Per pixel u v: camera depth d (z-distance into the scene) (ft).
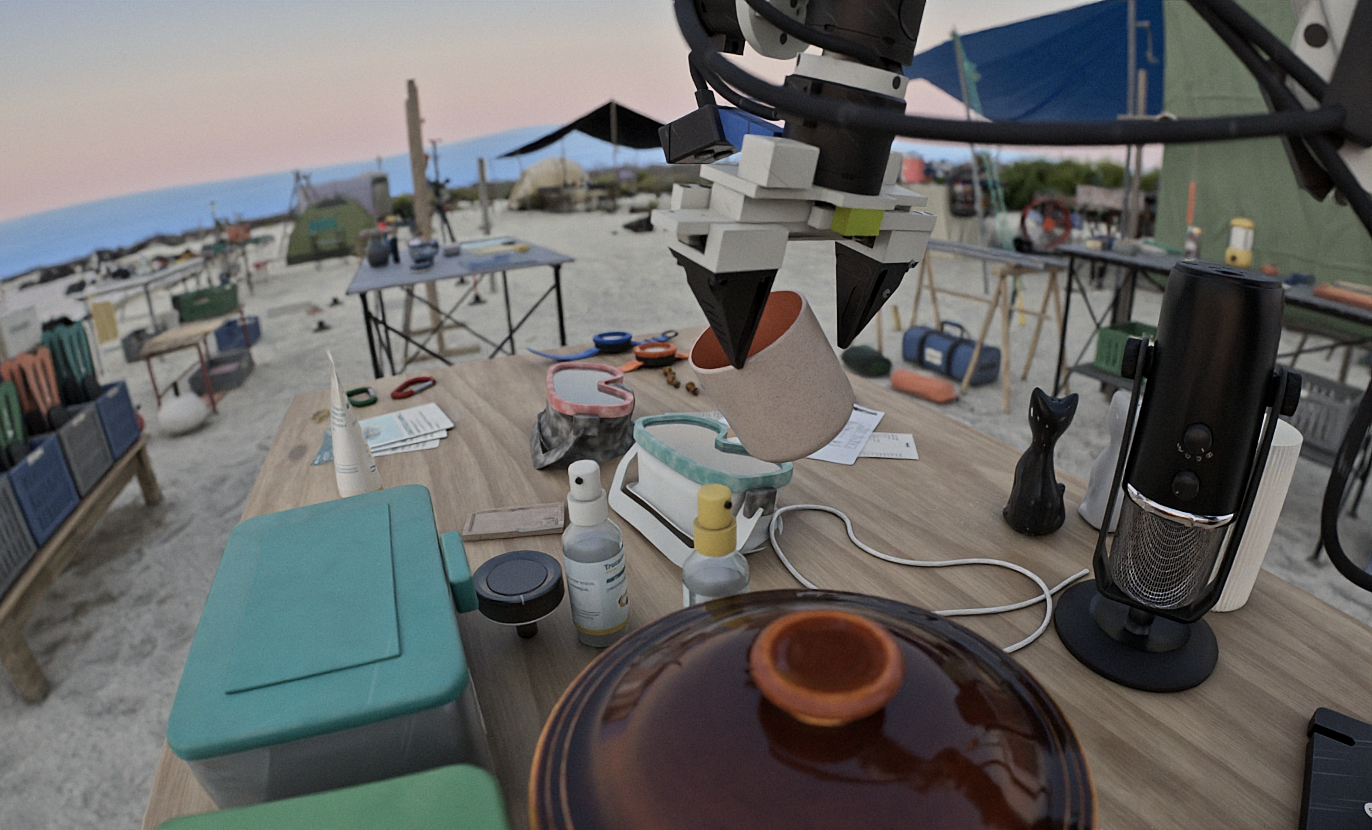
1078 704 0.998
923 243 1.218
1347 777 0.664
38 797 2.975
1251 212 6.386
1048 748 0.619
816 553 1.540
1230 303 0.797
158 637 4.738
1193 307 0.852
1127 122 0.454
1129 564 1.050
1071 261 6.942
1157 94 21.221
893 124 0.503
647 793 0.580
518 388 2.844
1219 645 1.056
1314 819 0.625
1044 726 0.650
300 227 38.355
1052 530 1.510
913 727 0.585
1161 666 1.001
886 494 1.788
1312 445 4.850
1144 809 0.770
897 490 1.806
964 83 14.287
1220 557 1.118
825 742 0.576
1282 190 5.909
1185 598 0.984
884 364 10.302
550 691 1.152
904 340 10.943
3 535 3.825
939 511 1.679
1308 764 0.728
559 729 0.722
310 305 21.453
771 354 1.147
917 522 1.637
